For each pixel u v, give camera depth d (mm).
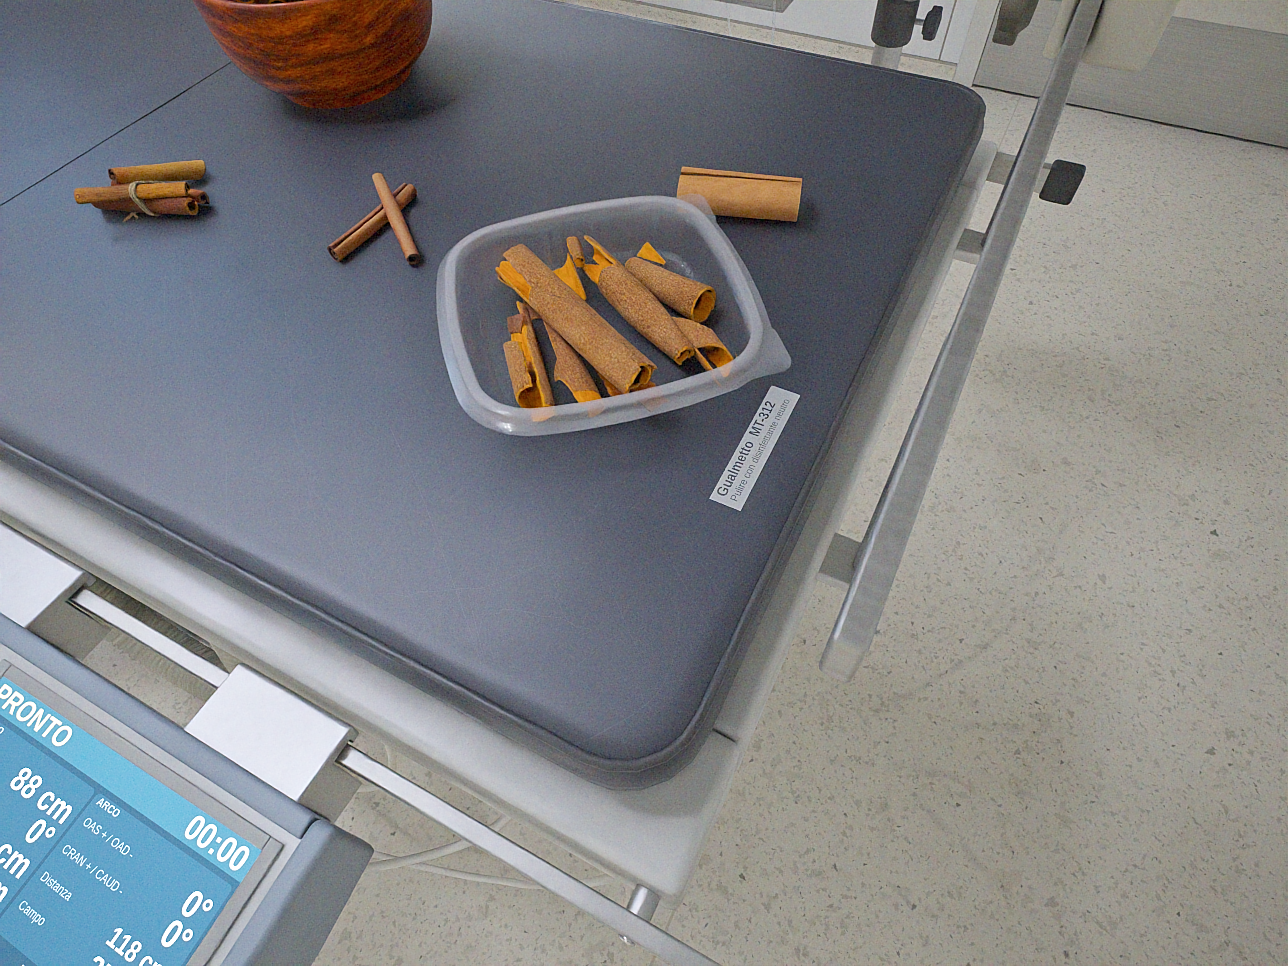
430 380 427
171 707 1225
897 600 1293
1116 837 1070
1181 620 1255
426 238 502
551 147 560
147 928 337
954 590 1300
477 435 402
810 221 499
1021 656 1228
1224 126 2039
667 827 340
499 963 1006
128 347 451
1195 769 1119
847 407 413
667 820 342
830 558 439
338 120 592
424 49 656
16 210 536
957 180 548
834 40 2336
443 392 421
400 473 389
